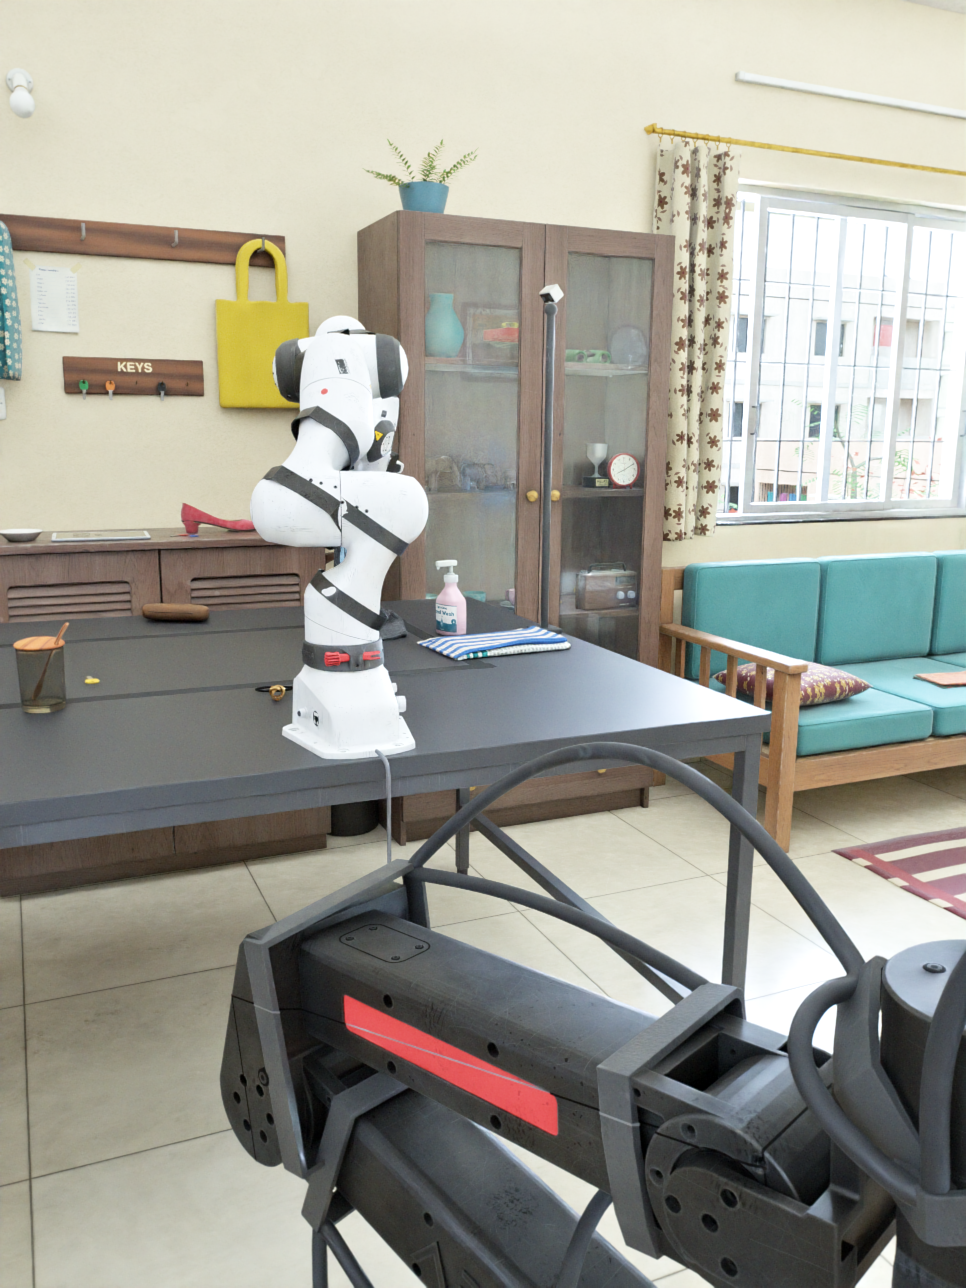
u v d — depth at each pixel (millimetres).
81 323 2943
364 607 1545
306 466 1522
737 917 1807
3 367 2790
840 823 3455
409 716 1702
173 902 2840
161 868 3021
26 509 2975
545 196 3417
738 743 1739
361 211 3193
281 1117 482
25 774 1403
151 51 2888
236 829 3026
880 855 3183
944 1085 265
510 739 1582
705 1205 330
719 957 2572
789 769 3147
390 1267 1613
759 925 2739
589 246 3097
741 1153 328
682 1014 389
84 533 2870
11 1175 1802
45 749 1512
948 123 4004
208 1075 2086
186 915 2765
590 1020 406
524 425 3119
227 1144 1886
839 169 3847
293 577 2967
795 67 3697
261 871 3042
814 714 3259
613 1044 389
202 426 3123
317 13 3040
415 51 3169
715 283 3664
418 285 2915
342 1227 1693
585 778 3434
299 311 3099
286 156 3078
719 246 3630
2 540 2756
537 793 3372
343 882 2975
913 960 312
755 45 3619
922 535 4334
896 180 3957
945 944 321
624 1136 359
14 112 2692
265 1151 501
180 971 2482
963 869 3090
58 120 2830
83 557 2727
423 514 1552
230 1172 1816
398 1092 491
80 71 2829
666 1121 349
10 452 2932
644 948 431
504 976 445
